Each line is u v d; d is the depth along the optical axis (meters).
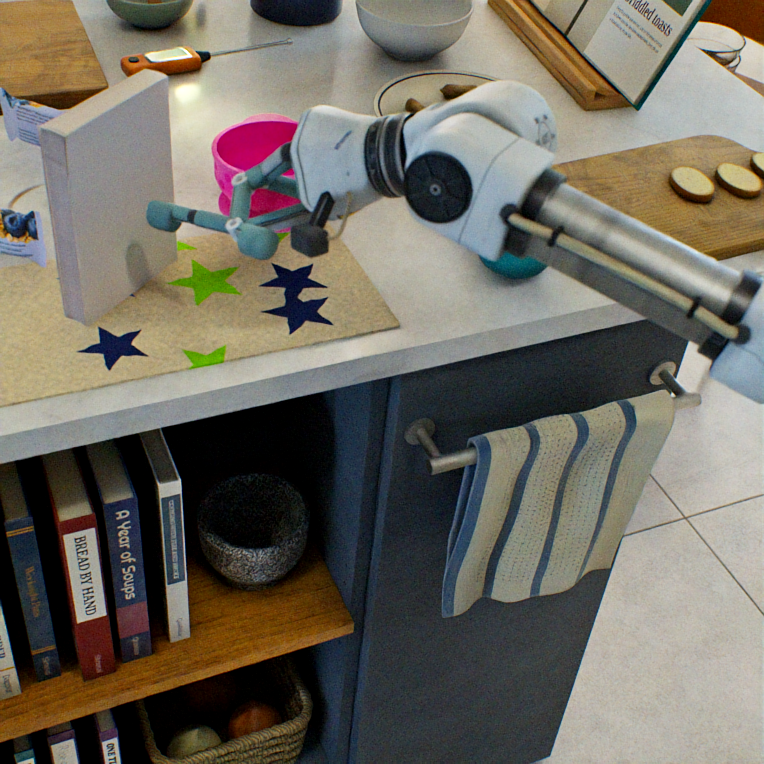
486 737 1.606
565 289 1.092
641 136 1.335
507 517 1.156
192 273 1.060
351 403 1.135
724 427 2.341
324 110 0.824
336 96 1.351
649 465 1.184
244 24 1.480
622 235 0.687
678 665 1.886
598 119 1.359
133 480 1.251
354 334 1.011
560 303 1.074
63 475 1.085
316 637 1.276
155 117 0.957
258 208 1.104
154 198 1.002
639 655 1.894
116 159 0.933
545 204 0.692
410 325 1.031
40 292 1.020
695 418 2.355
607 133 1.334
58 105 1.269
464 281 1.089
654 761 1.748
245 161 1.176
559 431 1.098
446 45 1.405
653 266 0.681
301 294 1.049
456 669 1.444
